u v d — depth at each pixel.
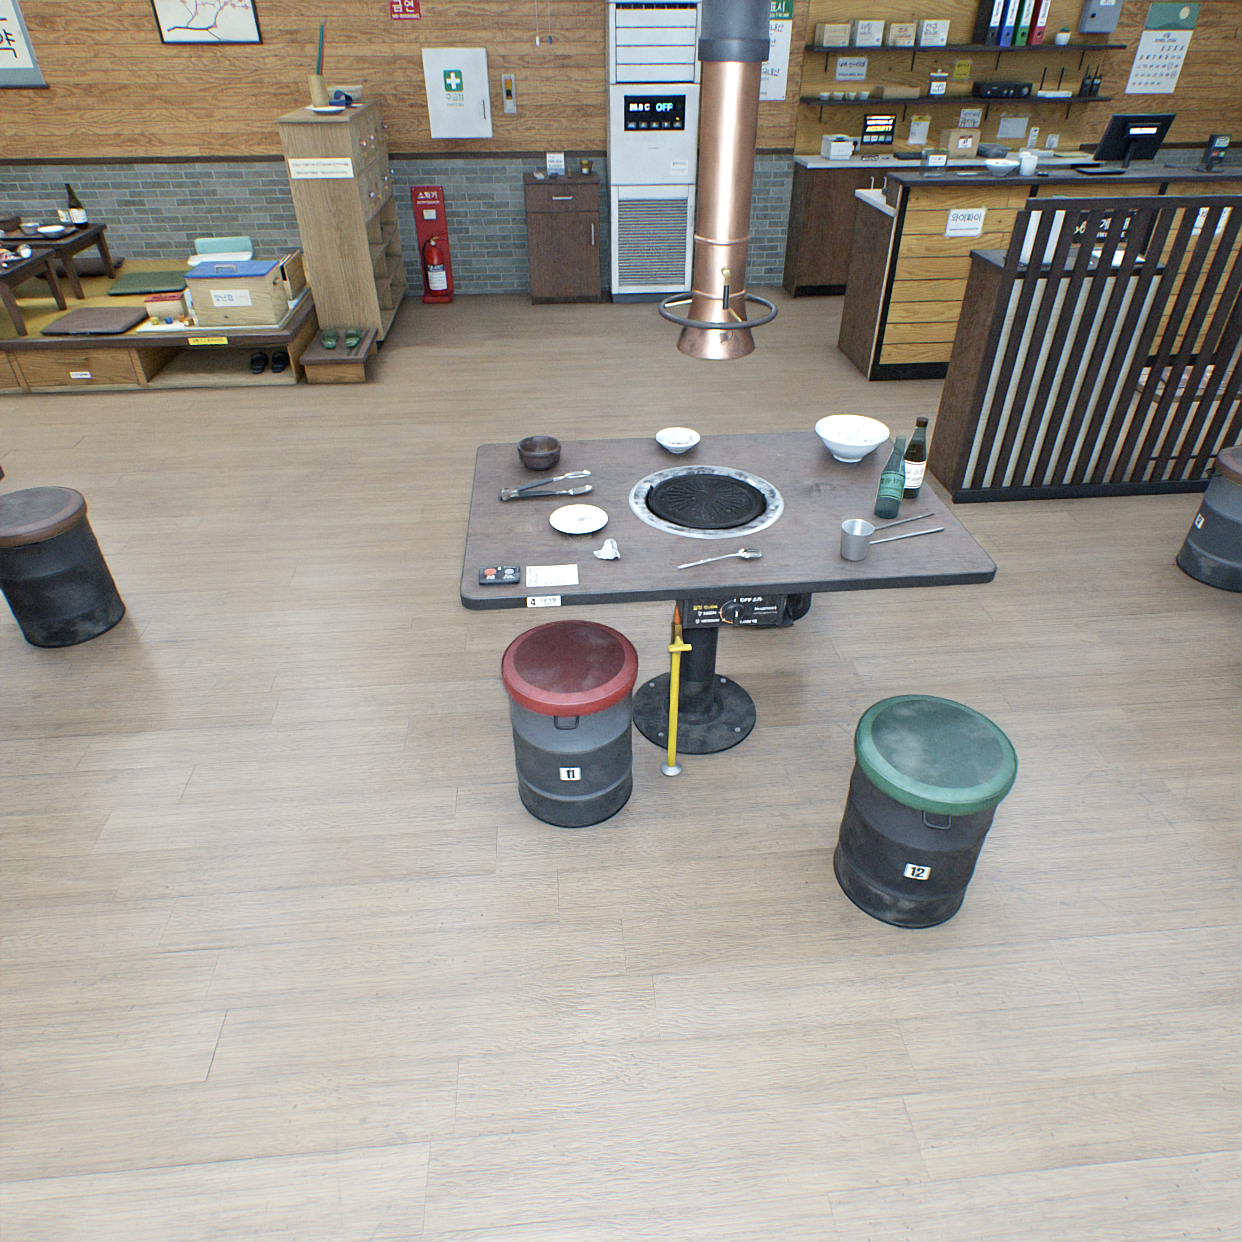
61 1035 1.768
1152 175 4.338
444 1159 1.576
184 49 5.401
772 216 6.291
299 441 4.212
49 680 2.708
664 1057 1.728
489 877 2.089
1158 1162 1.570
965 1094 1.668
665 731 2.491
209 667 2.760
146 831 2.208
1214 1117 1.633
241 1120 1.631
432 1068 1.711
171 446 4.166
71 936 1.957
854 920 1.988
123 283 5.363
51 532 2.647
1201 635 2.894
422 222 6.083
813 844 2.170
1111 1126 1.620
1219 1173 1.555
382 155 5.596
